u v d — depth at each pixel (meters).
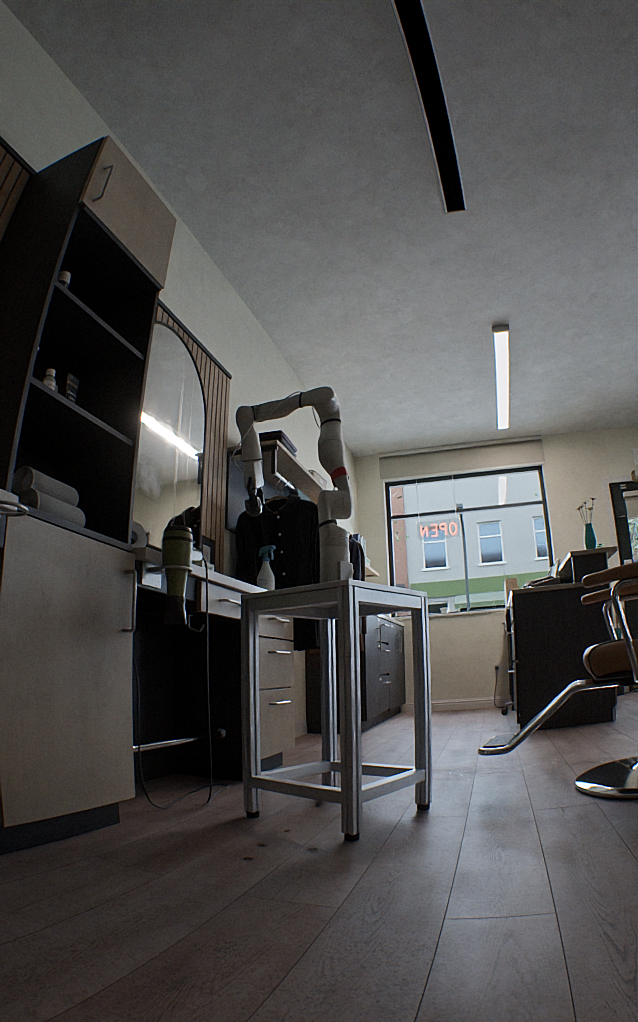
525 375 4.389
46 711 1.092
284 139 2.190
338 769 1.759
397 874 0.991
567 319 3.562
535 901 0.750
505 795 1.587
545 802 1.419
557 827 1.157
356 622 1.421
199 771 2.120
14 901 0.690
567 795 1.451
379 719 4.358
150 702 2.070
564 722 3.008
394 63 1.744
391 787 1.406
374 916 0.783
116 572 1.428
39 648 1.108
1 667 0.988
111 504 1.578
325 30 1.584
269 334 3.864
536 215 2.607
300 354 4.139
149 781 1.940
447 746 2.823
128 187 1.551
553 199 2.465
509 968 0.535
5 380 1.191
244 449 2.084
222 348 3.111
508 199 2.516
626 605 4.895
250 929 0.733
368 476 6.103
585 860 0.892
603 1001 0.389
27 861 0.902
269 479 3.534
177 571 1.531
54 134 1.642
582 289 3.207
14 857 0.906
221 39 1.603
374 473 6.090
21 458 1.550
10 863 0.865
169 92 1.852
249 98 1.935
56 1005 0.411
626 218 2.495
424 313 3.615
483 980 0.516
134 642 2.032
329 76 1.828
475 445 5.759
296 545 2.865
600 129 1.925
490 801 1.537
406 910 0.798
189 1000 0.488
